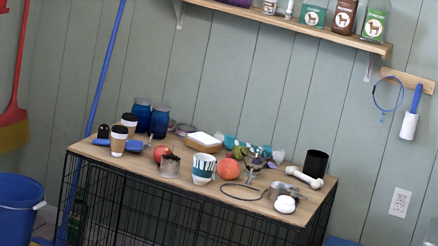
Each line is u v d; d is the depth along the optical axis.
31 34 3.663
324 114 3.321
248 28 3.357
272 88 3.374
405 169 3.251
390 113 3.226
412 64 3.157
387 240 3.336
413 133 3.163
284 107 3.373
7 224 3.450
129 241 3.747
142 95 3.584
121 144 3.029
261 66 3.371
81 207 3.315
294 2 3.269
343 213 3.378
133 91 3.596
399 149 3.243
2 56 3.488
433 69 3.132
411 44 3.143
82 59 3.651
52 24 3.669
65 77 3.700
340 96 3.283
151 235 3.713
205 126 3.512
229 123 3.471
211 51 3.433
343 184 3.353
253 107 3.420
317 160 3.181
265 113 3.407
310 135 3.359
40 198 3.502
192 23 3.436
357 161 3.313
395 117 3.223
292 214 2.865
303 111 3.351
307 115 3.346
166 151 3.022
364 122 3.270
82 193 3.655
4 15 3.412
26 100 3.786
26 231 3.524
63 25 3.650
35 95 3.776
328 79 3.286
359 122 3.277
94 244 3.782
